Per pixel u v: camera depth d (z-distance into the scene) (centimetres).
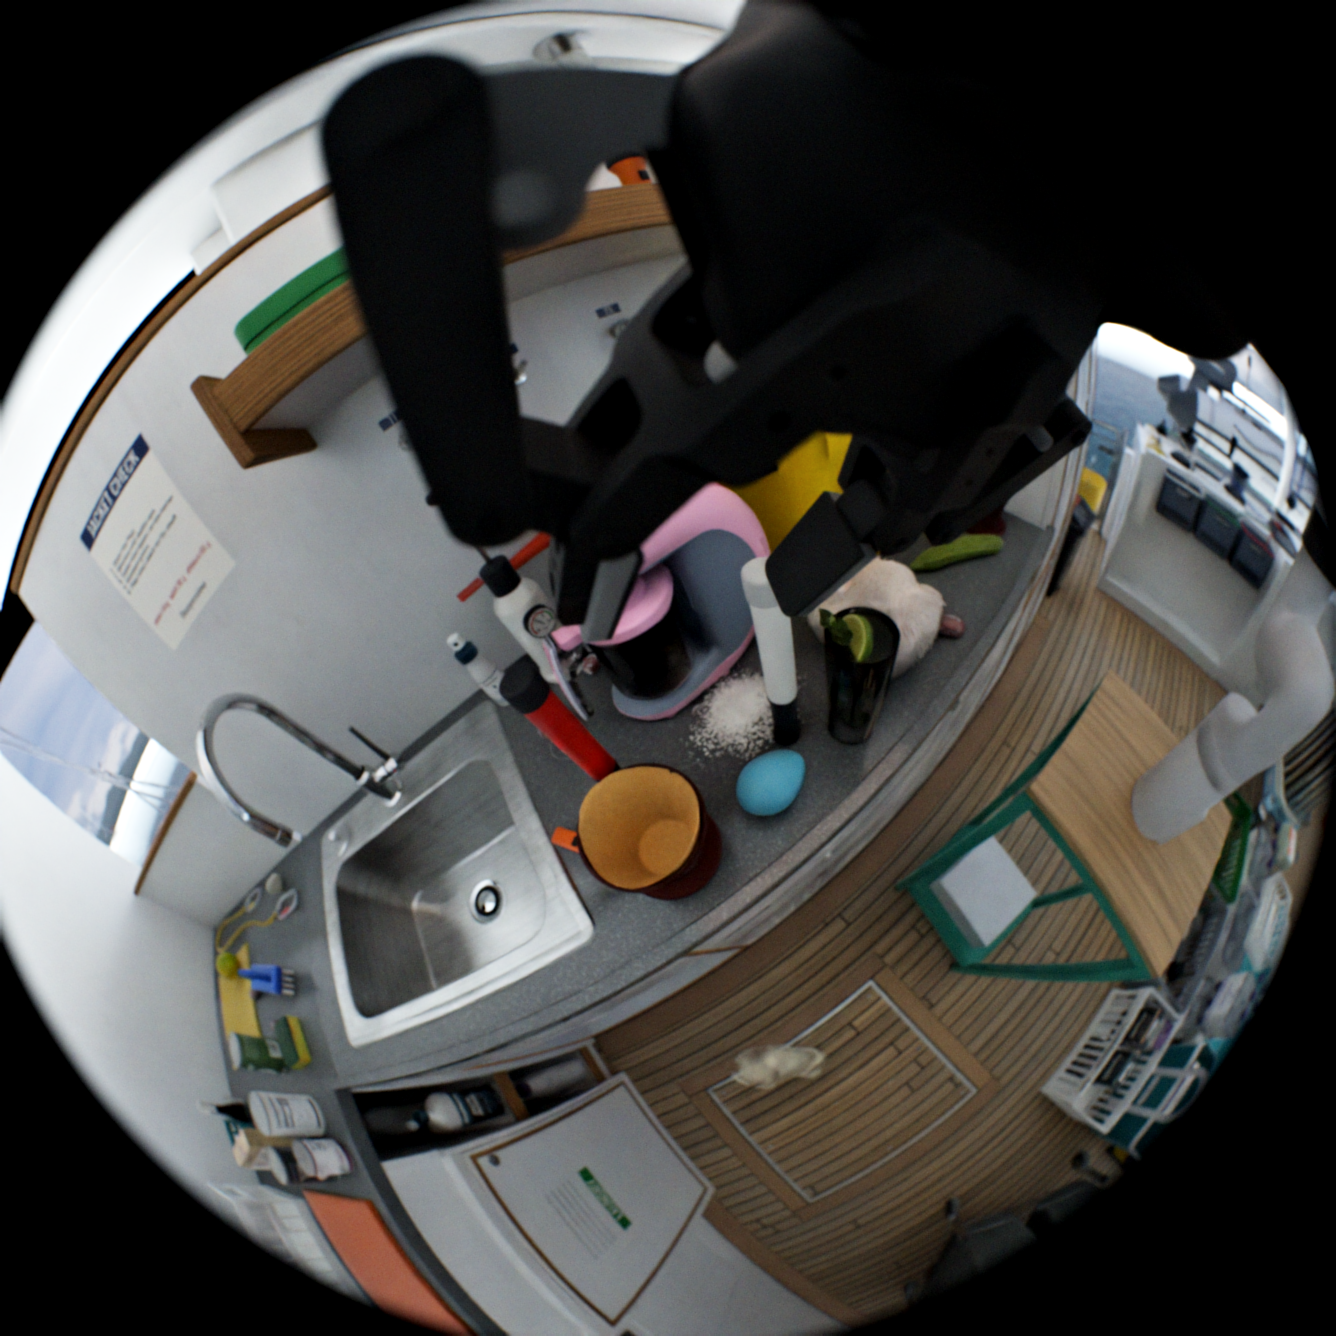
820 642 48.7
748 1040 78.9
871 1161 36.2
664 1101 71.0
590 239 19.7
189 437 20.3
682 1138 60.3
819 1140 48.3
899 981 74.5
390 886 60.5
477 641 62.2
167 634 29.1
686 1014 89.9
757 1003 86.0
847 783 36.6
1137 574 88.1
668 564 40.6
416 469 42.7
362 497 40.6
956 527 7.9
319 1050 28.4
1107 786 24.9
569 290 37.1
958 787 102.0
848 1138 45.5
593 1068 76.5
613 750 49.6
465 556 53.5
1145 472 59.8
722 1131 59.4
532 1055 62.7
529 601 50.5
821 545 9.9
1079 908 56.7
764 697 46.7
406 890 63.4
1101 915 50.0
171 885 39.3
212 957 44.6
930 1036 58.8
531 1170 30.0
